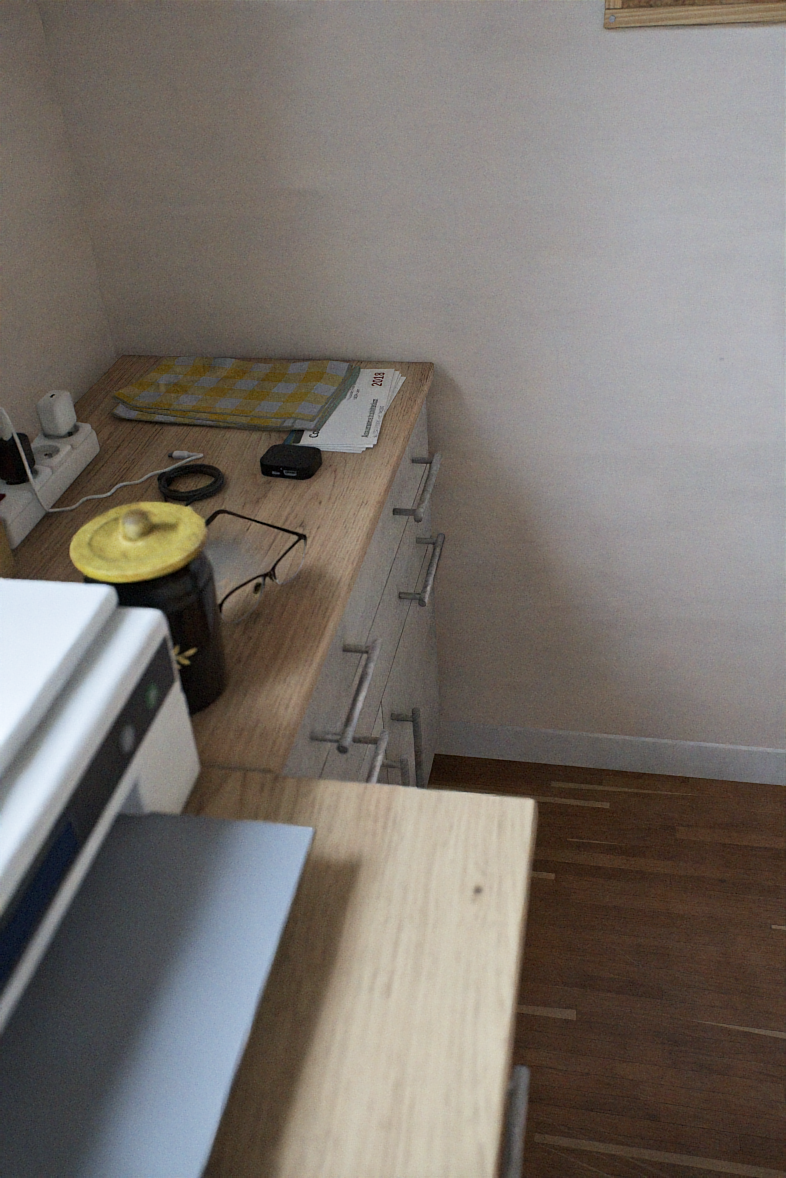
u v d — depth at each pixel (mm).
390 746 1356
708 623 1605
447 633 1708
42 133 1306
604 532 1549
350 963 652
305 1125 572
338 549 1069
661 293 1338
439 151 1291
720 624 1602
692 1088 1342
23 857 548
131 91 1318
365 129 1292
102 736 628
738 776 1754
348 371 1387
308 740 959
